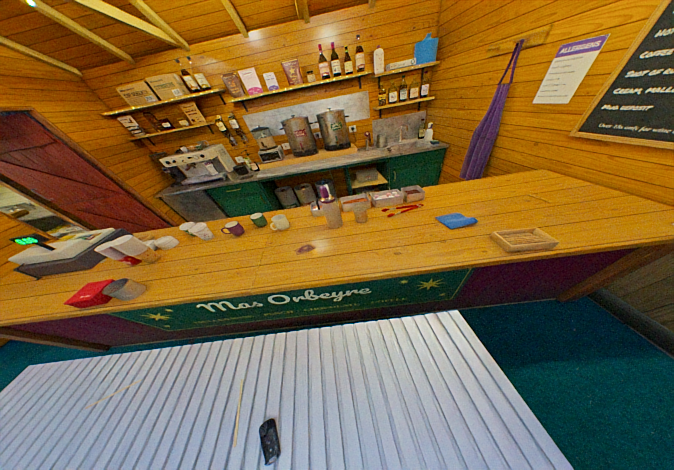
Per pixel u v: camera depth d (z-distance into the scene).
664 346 0.999
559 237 0.712
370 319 1.397
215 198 2.394
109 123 2.027
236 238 1.088
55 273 1.089
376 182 2.412
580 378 0.969
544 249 0.679
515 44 1.151
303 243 0.944
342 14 1.660
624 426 0.827
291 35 1.738
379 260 0.767
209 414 0.478
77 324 1.165
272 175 2.175
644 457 0.758
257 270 0.842
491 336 1.183
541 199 0.913
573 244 0.677
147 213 2.315
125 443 0.457
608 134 0.875
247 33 1.700
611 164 0.903
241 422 0.454
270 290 0.748
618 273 0.972
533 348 1.100
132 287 0.807
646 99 0.751
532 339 1.136
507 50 1.204
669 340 0.978
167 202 2.371
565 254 0.669
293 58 1.855
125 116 2.062
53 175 1.884
